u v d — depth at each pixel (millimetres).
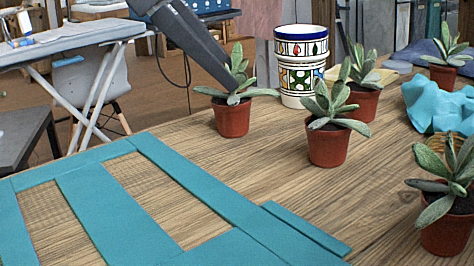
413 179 296
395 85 691
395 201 374
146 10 410
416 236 323
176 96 3491
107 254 320
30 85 4259
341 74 418
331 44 2516
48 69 4426
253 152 488
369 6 3268
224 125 518
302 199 390
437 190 291
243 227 348
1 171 787
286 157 472
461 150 289
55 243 339
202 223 364
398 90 666
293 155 475
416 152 276
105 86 1572
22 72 4489
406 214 353
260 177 434
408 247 311
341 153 433
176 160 470
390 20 3146
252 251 318
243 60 493
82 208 384
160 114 3116
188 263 308
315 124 406
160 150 497
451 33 4310
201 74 4081
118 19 1639
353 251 315
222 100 523
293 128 546
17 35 4424
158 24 432
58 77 1852
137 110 3232
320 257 306
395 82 706
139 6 408
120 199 398
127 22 1517
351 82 560
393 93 653
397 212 357
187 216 375
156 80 3994
